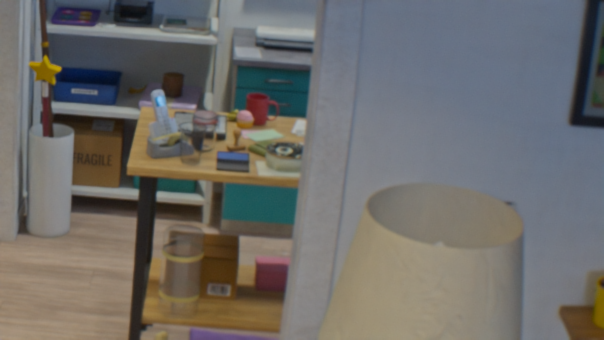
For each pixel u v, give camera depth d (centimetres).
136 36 551.2
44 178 546.4
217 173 390.8
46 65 516.7
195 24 568.0
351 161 215.4
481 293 182.7
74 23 558.8
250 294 435.7
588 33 198.5
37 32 558.1
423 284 183.9
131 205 593.0
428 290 183.7
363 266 193.0
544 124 207.1
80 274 520.3
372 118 212.4
